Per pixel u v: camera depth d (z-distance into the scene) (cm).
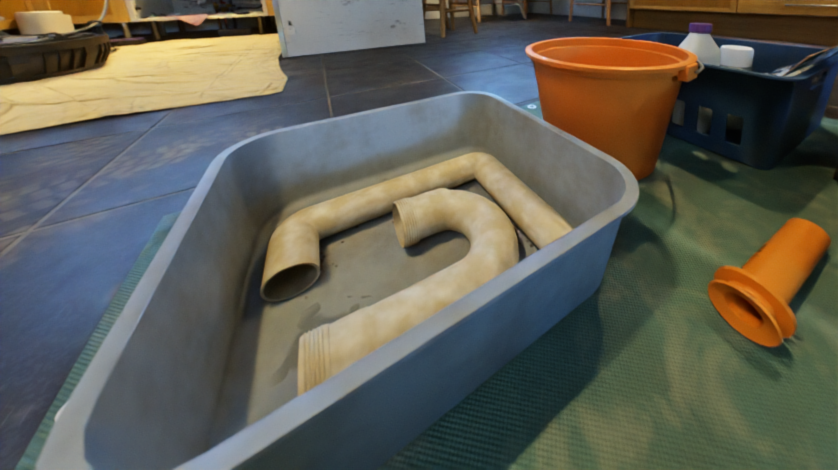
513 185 33.9
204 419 16.9
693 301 24.1
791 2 132.3
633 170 38.5
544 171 35.5
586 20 258.5
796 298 24.2
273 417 11.3
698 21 170.3
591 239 21.3
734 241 29.7
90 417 11.4
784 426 17.1
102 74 97.8
